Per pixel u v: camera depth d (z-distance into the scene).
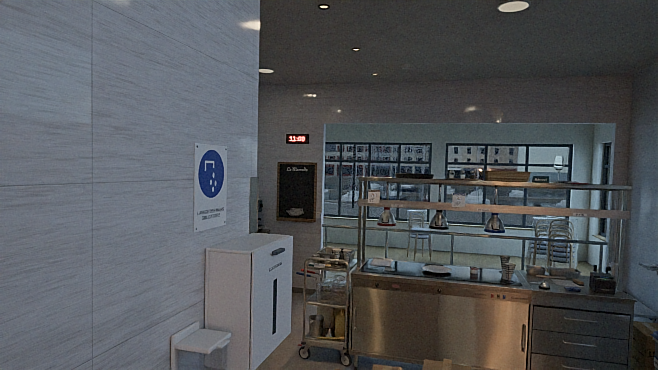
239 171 1.213
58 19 0.637
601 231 8.466
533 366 3.419
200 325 1.046
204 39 1.016
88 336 0.714
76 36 0.669
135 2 0.790
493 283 3.547
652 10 3.018
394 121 5.712
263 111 6.210
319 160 6.012
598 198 8.511
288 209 6.151
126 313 0.798
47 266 0.635
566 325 3.343
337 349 3.918
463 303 3.568
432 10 3.127
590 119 5.094
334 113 5.928
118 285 0.776
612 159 5.083
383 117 5.749
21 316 0.599
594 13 3.103
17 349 0.595
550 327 3.374
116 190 0.762
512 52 4.170
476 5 3.011
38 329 0.625
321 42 4.003
